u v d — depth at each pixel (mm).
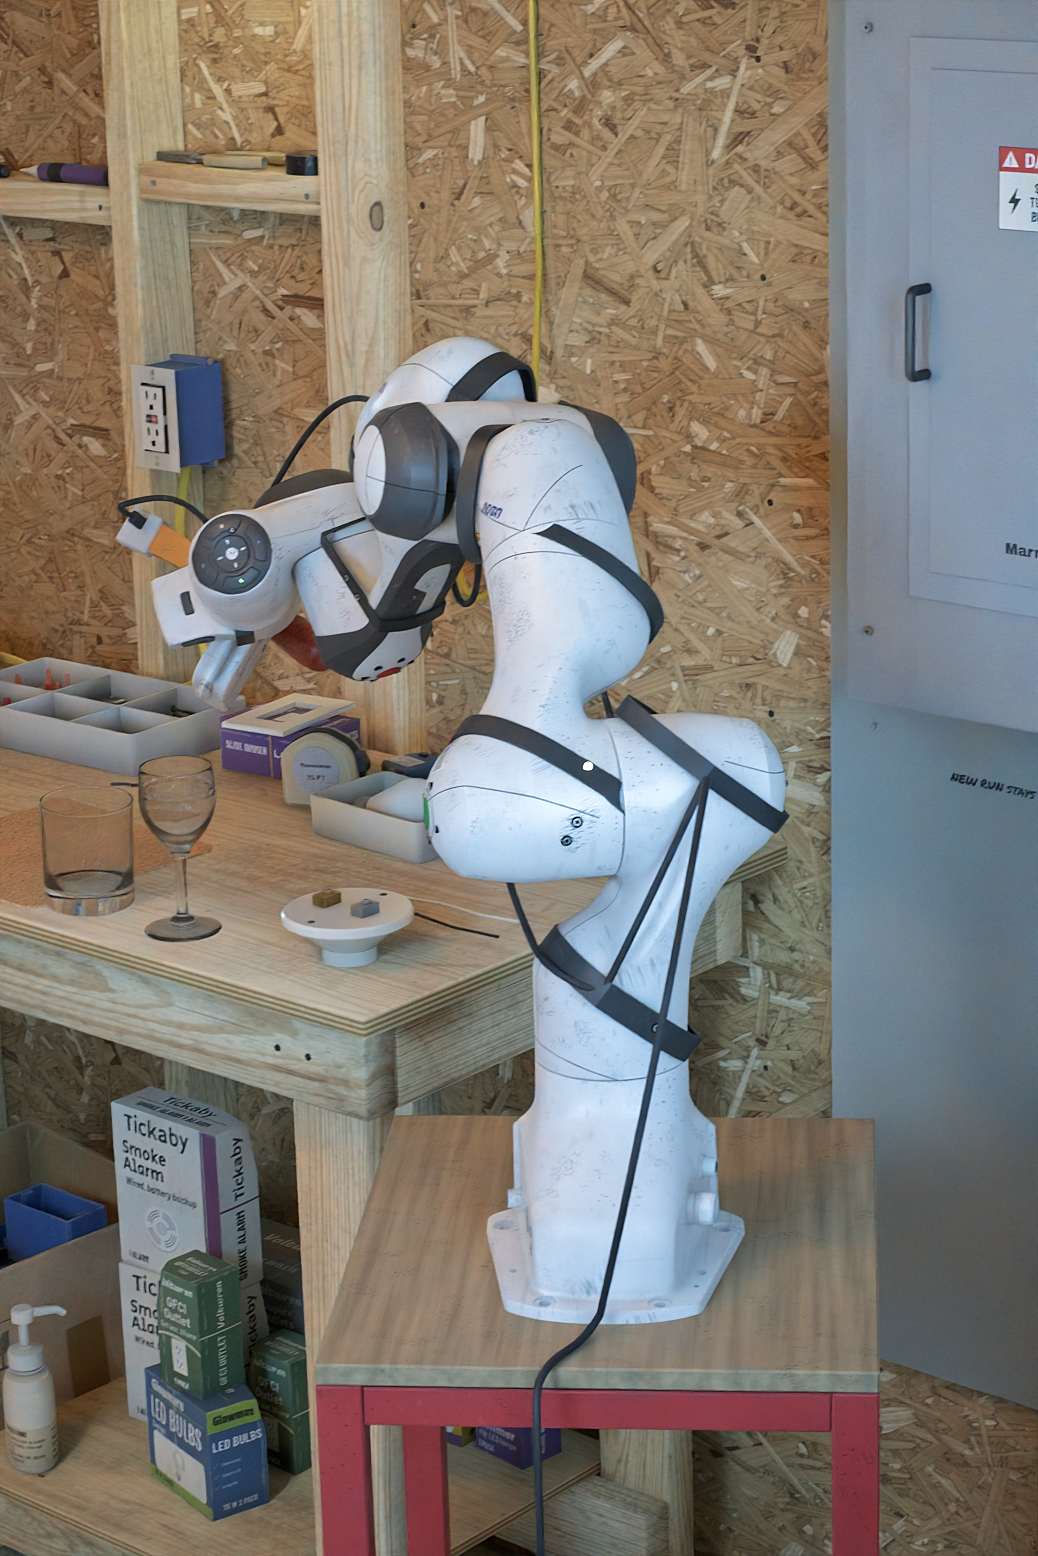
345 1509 2395
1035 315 2760
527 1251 2503
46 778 3477
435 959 2933
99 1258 3583
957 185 2779
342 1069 2878
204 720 3533
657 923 2440
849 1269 2485
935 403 2843
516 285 3269
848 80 2828
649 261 3157
